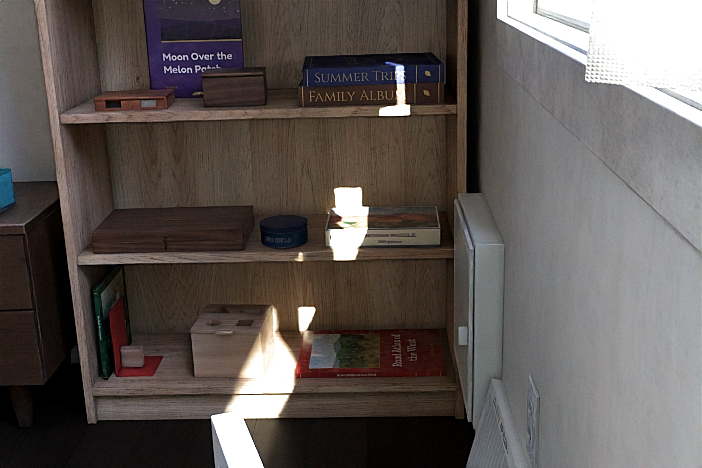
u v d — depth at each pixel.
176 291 2.345
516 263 1.424
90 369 2.077
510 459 1.374
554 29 1.161
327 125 2.208
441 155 2.221
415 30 2.136
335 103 1.907
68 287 2.176
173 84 2.076
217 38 2.038
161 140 2.231
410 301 2.334
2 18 2.182
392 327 2.356
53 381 2.330
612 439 0.838
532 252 1.268
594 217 0.892
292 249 2.003
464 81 1.856
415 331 2.308
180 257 1.994
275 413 2.105
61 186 1.946
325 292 2.334
